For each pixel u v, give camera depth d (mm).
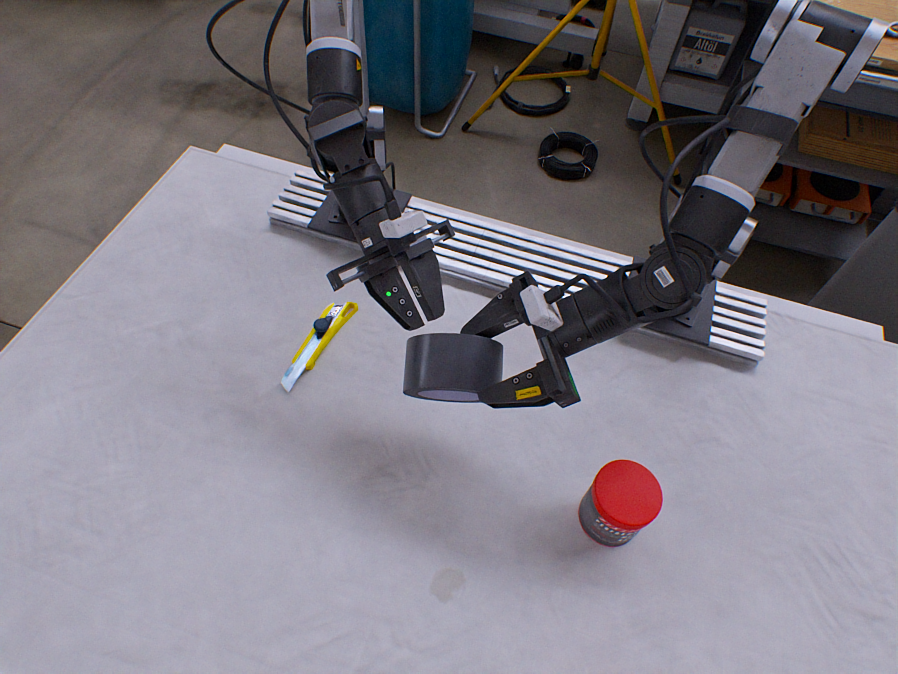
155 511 734
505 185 2221
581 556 725
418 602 689
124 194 2116
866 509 772
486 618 683
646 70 2090
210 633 663
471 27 2248
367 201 632
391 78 2216
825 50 527
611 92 2566
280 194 1002
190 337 875
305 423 807
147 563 701
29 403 807
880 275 1458
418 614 682
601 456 797
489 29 2609
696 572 720
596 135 2403
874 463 808
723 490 778
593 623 684
